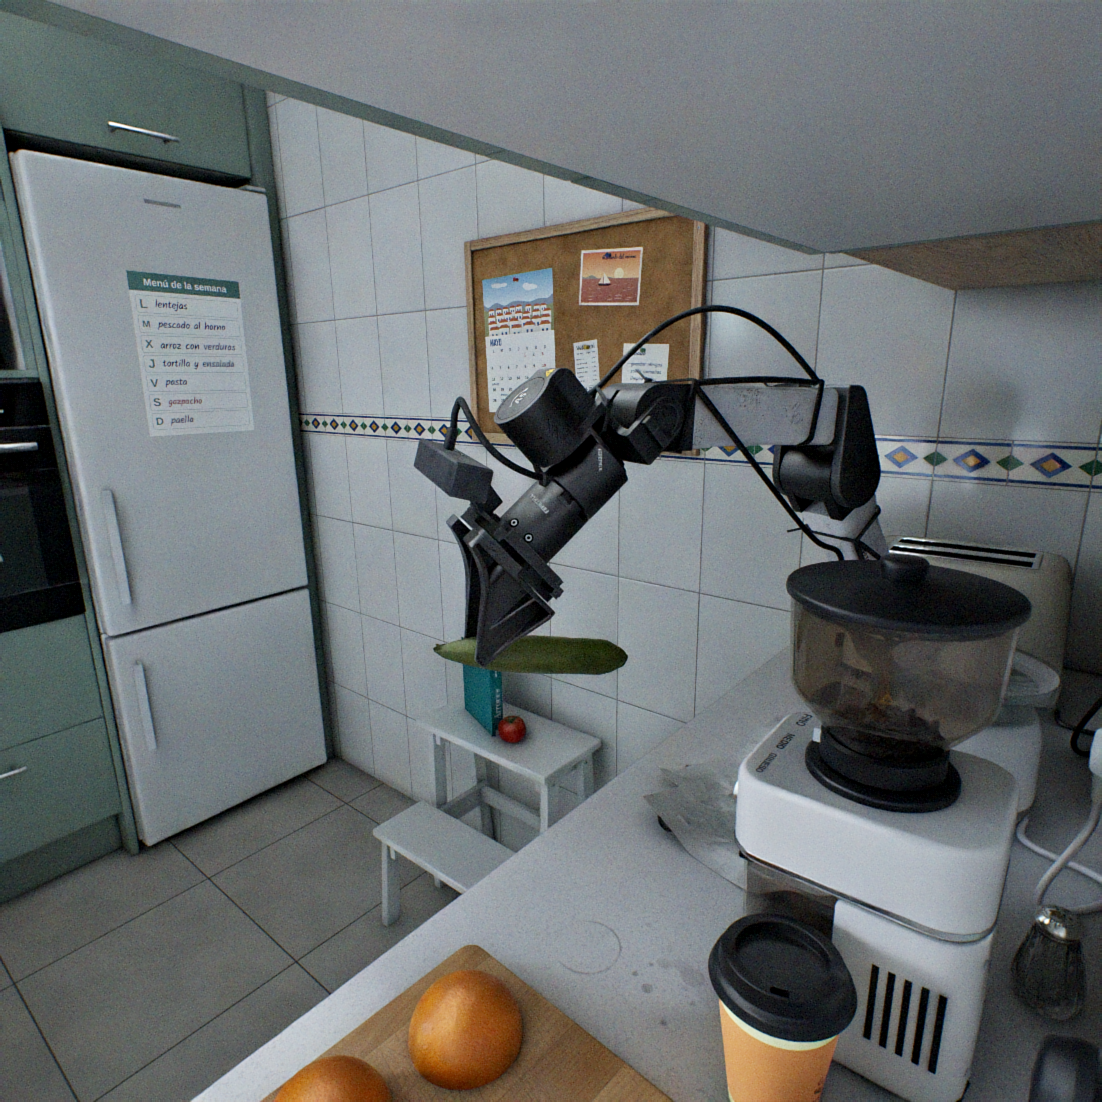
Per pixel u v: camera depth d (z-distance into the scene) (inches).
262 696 87.49
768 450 50.54
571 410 22.42
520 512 23.15
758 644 54.24
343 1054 17.93
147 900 73.78
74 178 64.80
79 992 62.83
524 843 77.64
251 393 80.57
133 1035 58.62
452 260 66.69
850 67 10.22
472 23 8.74
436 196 66.34
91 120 67.71
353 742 97.24
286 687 89.89
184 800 81.87
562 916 23.30
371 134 70.29
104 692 75.67
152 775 78.60
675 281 52.02
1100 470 38.65
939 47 9.63
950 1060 16.35
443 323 69.19
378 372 77.24
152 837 79.66
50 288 64.68
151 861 79.73
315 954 66.50
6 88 62.59
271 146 81.39
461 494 20.15
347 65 9.86
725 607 55.44
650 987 20.56
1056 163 15.32
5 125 62.93
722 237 49.56
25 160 61.91
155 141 72.10
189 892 74.82
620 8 8.44
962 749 26.43
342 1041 18.29
